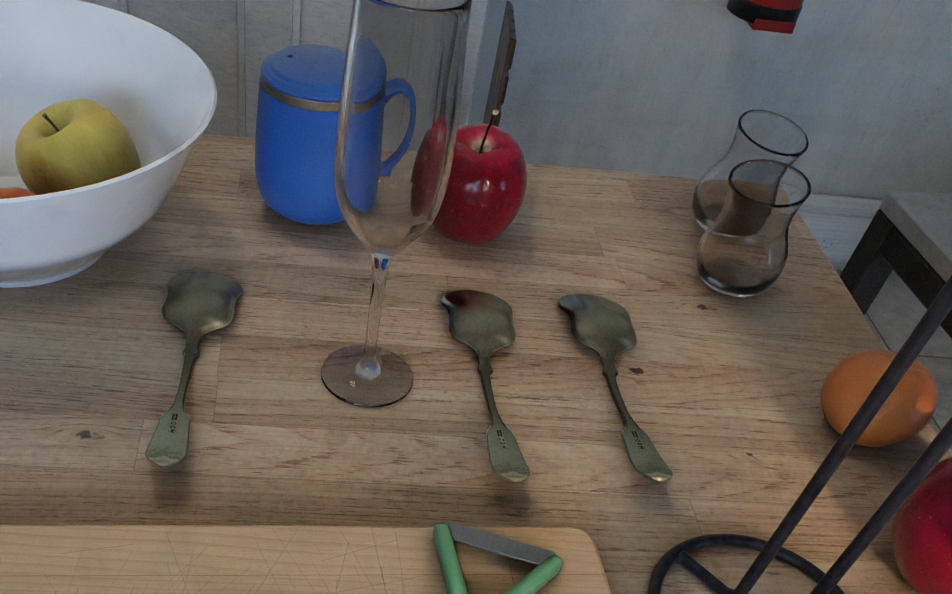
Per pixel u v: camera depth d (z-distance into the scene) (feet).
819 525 1.683
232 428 1.675
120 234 1.753
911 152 7.403
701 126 7.170
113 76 2.055
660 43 6.670
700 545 1.595
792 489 1.739
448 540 1.411
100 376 1.727
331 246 2.103
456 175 1.998
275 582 1.367
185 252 2.022
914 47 6.757
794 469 1.777
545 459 1.716
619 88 6.914
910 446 1.864
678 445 1.785
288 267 2.029
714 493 1.707
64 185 1.805
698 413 1.856
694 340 2.021
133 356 1.775
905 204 2.393
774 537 1.391
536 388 1.850
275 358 1.819
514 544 1.436
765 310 2.132
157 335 1.824
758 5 6.023
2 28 2.035
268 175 2.048
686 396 1.888
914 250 2.360
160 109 2.001
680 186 2.485
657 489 1.697
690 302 2.119
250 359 1.808
